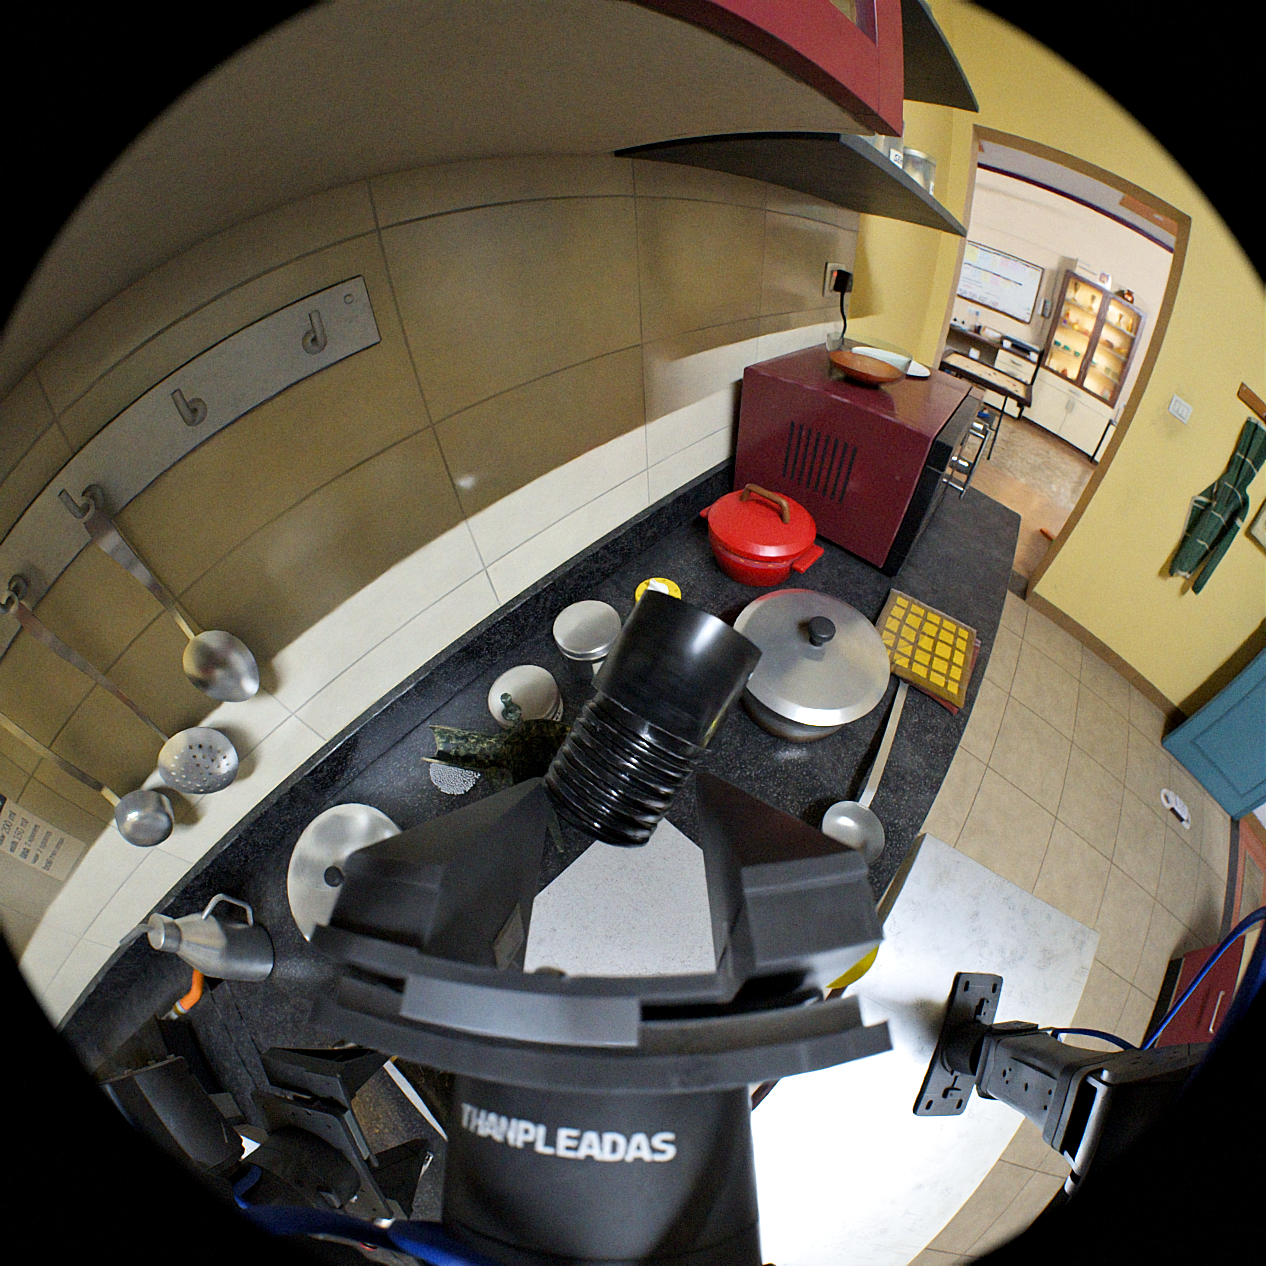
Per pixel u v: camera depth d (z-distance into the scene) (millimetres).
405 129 109
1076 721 1304
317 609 370
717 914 104
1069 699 1376
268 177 87
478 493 456
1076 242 1742
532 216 292
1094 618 1445
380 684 483
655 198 357
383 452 345
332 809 412
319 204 162
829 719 427
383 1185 90
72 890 143
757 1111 264
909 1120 217
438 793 482
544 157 250
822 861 72
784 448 672
